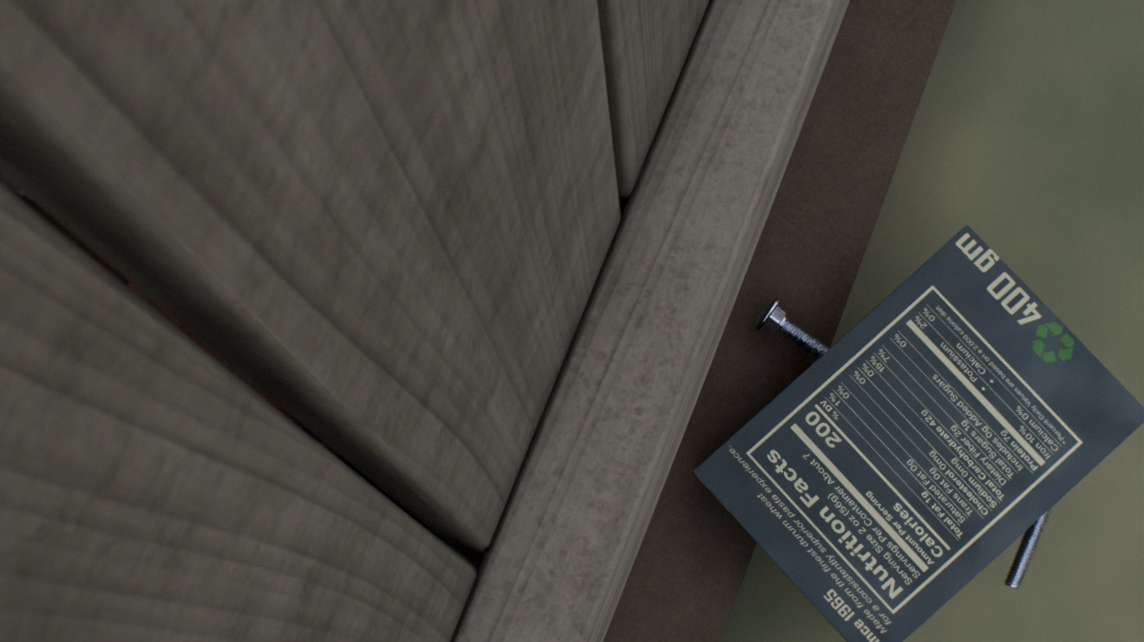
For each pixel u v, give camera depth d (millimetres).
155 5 174
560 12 363
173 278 222
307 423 350
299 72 223
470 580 535
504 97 342
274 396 322
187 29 184
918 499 874
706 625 913
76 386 189
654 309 558
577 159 449
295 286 255
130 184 184
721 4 581
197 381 228
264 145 220
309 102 231
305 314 265
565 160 432
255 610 298
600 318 558
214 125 201
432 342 360
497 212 376
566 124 416
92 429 198
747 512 886
